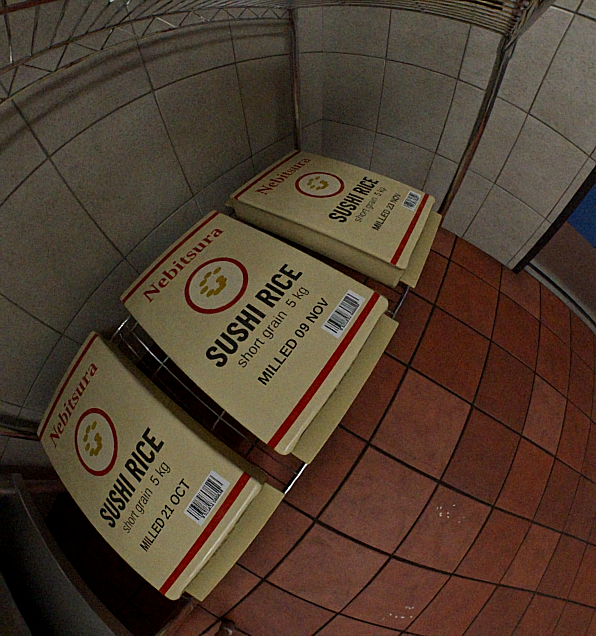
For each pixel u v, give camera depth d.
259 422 0.271
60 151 0.176
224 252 0.389
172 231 0.466
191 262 0.384
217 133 0.405
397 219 0.414
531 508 0.322
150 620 0.221
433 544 0.341
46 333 0.288
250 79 0.361
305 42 0.364
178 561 0.183
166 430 0.265
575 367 0.479
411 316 0.594
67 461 0.231
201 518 0.216
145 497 0.223
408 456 0.446
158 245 0.453
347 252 0.411
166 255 0.396
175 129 0.324
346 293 0.344
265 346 0.313
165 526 0.207
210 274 0.370
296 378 0.293
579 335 0.527
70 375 0.297
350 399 0.312
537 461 0.383
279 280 0.358
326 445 0.469
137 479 0.233
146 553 0.182
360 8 0.255
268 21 0.254
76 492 0.209
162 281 0.370
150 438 0.260
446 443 0.449
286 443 0.259
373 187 0.462
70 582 0.124
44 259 0.239
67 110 0.143
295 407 0.278
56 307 0.294
